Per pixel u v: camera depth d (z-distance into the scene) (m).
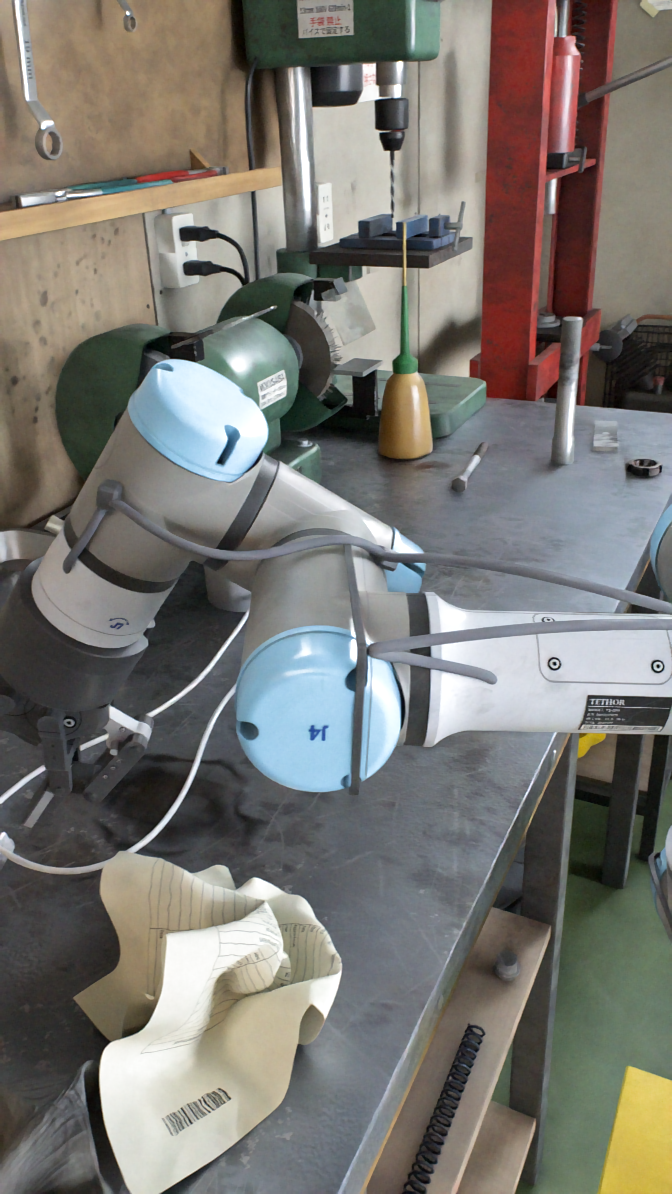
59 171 1.031
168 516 0.447
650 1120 0.654
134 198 0.961
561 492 1.140
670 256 2.662
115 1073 0.449
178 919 0.520
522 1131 1.205
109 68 1.073
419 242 1.273
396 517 1.093
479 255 2.344
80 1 1.019
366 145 1.710
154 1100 0.455
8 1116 0.414
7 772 0.703
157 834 0.637
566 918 1.682
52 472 1.131
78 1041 0.501
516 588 0.928
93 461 1.001
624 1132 0.648
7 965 0.546
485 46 2.145
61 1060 0.491
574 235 2.223
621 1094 0.672
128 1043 0.451
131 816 0.654
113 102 1.087
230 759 0.706
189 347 0.913
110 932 0.565
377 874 0.598
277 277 1.169
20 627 0.490
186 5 1.173
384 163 1.787
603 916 1.684
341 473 1.224
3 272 1.015
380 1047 0.491
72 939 0.561
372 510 1.113
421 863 0.605
